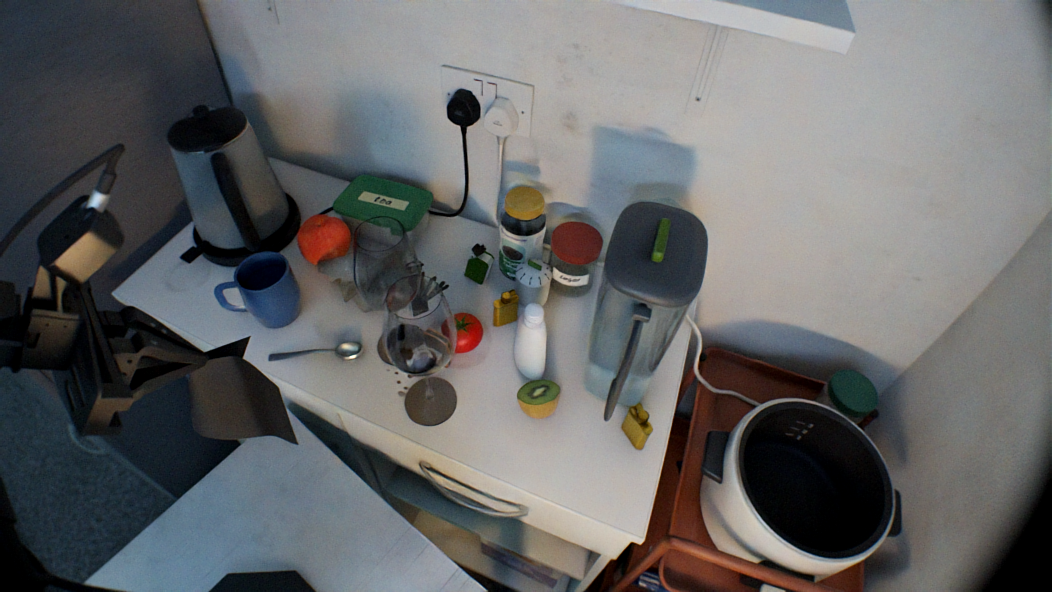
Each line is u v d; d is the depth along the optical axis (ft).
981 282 2.086
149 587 1.837
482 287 2.707
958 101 1.693
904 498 2.180
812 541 2.063
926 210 2.003
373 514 2.118
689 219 1.922
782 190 2.229
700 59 1.999
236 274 2.318
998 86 1.595
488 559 3.979
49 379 2.570
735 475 1.961
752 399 2.728
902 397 2.519
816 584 1.756
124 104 2.561
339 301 2.616
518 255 2.591
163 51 2.682
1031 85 1.533
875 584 2.118
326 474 2.229
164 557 1.928
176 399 3.508
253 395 1.576
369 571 1.959
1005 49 1.511
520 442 2.129
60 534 4.046
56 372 1.128
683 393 2.998
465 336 2.319
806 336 2.716
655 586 2.872
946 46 1.602
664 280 1.706
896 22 1.630
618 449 2.117
